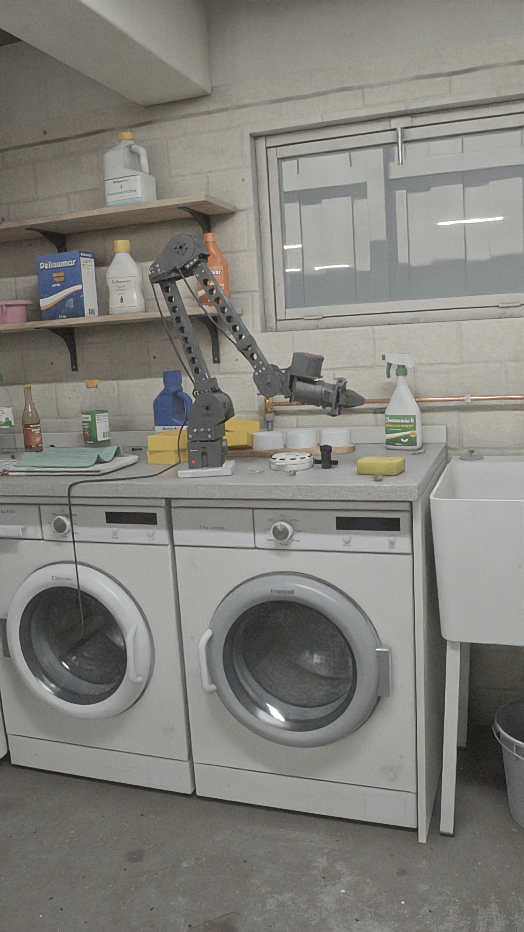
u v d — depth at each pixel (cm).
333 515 174.5
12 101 247.2
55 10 160.3
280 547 180.3
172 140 231.4
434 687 192.5
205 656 183.5
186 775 202.2
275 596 178.5
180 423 226.1
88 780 214.9
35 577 201.3
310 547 177.8
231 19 218.7
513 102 202.6
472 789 199.4
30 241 254.3
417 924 153.5
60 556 202.5
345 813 188.2
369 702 175.7
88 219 224.3
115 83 209.1
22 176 250.9
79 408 259.5
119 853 182.1
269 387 181.1
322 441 213.5
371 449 214.7
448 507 163.4
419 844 178.8
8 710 218.9
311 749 187.9
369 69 208.7
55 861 180.0
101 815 197.9
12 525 205.3
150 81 209.6
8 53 244.5
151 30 187.1
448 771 178.0
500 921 152.4
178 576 191.5
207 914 160.2
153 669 199.3
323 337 227.0
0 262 259.7
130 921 159.2
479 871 167.9
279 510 178.8
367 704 175.8
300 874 171.2
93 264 237.7
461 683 215.5
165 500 189.2
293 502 177.4
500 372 212.0
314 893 164.7
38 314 258.3
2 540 208.1
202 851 181.3
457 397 213.0
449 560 166.2
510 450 214.9
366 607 176.3
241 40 218.8
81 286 232.2
